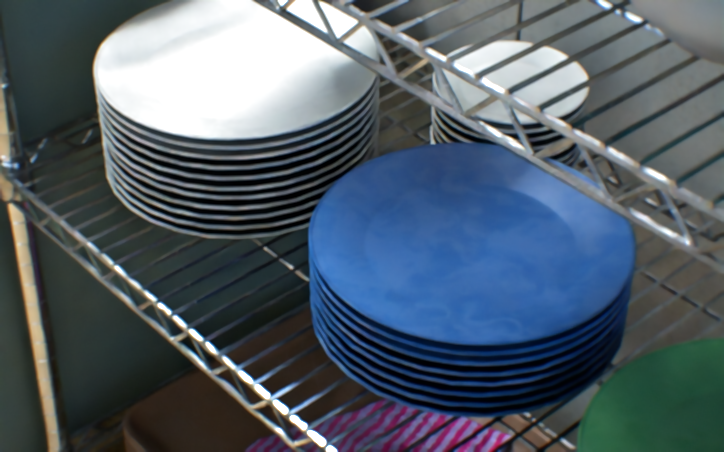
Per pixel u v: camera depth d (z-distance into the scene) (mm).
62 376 1569
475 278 1070
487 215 1134
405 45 781
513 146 746
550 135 1248
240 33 1309
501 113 1258
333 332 1082
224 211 1210
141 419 1522
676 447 956
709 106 1254
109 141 1238
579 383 1066
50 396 1505
